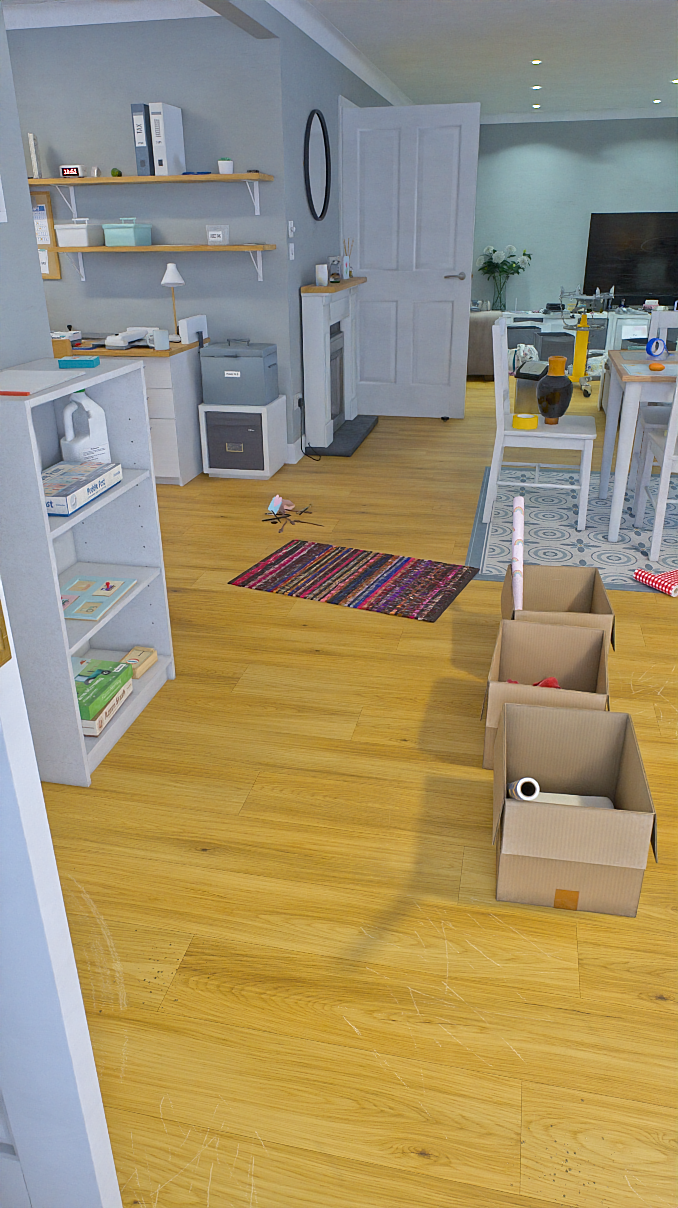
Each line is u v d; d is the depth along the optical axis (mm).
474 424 6110
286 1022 1540
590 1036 1506
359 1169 1298
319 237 5348
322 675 2726
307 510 4309
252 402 4677
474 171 5566
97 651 2708
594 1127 1354
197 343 4757
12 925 885
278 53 4280
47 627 2008
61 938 912
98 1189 1060
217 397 4708
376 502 4420
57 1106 1005
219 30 4295
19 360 2287
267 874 1892
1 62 2111
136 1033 1522
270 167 4509
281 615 3150
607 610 2574
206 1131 1356
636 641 2921
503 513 4222
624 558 3638
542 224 9318
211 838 2006
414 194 5713
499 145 9094
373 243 5909
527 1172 1291
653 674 2706
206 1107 1393
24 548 1929
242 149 4502
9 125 2163
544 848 1709
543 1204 1249
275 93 4358
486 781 2198
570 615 2501
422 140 5573
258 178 4302
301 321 5086
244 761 2293
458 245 5774
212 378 4669
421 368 6179
